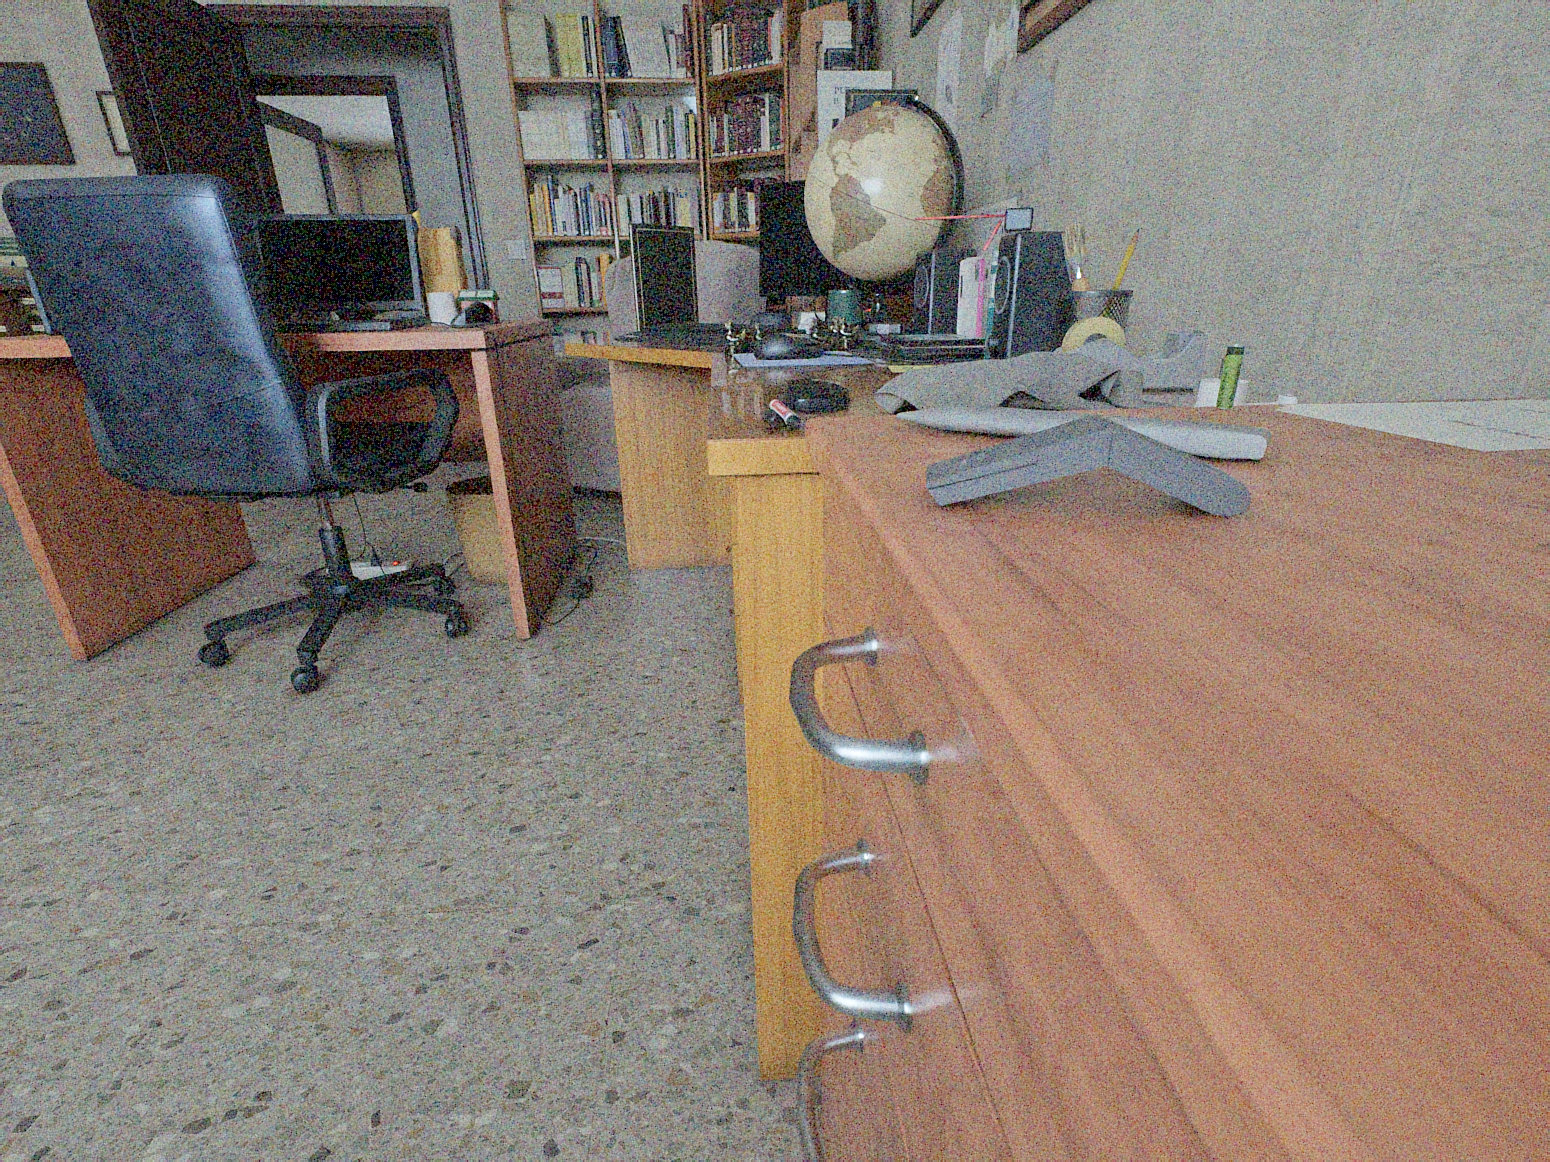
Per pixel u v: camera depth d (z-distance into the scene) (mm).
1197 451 381
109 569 1904
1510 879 112
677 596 2169
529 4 3599
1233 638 190
